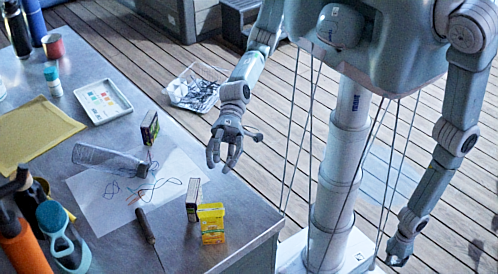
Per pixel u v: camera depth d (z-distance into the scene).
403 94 0.938
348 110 1.189
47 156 1.216
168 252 0.981
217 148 1.024
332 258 1.601
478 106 0.930
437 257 2.009
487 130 2.782
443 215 2.214
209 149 1.077
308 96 3.031
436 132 1.022
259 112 2.876
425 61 0.910
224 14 3.490
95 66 1.609
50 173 1.163
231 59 3.402
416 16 0.807
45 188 1.090
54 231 0.807
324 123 2.816
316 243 1.566
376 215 2.216
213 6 3.529
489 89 3.177
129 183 1.145
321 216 1.481
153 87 3.084
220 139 1.038
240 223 1.053
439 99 3.051
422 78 0.945
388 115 2.882
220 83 3.135
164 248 0.989
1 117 1.348
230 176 1.176
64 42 1.764
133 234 1.016
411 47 0.855
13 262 0.422
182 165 1.204
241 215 1.073
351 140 1.240
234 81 1.179
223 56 3.436
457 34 0.793
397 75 0.901
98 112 1.378
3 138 1.267
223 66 3.318
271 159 2.531
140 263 0.954
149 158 1.188
